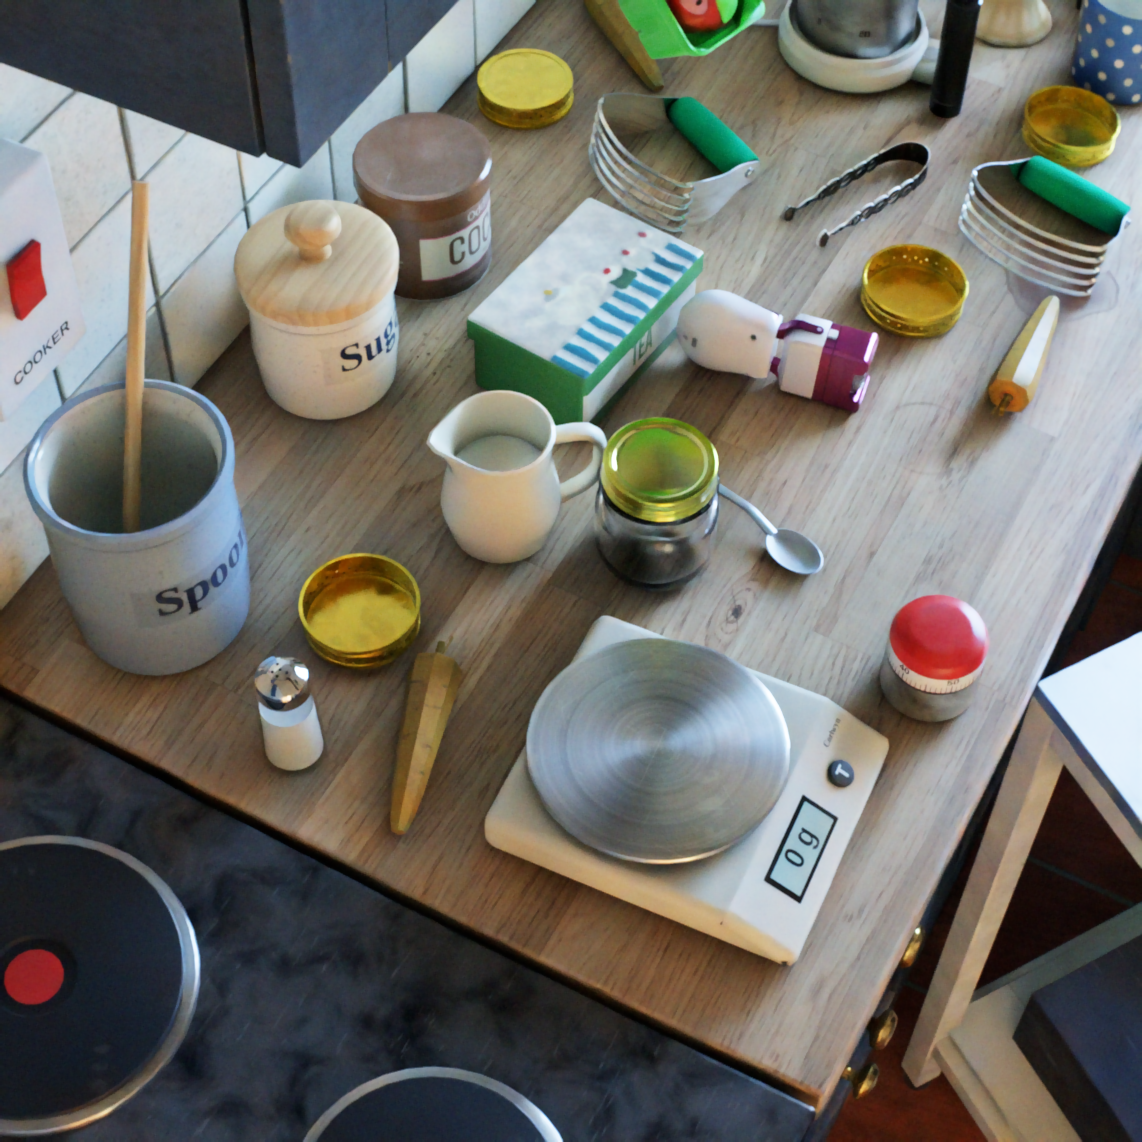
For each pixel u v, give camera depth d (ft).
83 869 3.996
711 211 5.100
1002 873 5.620
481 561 4.476
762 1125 3.718
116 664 4.266
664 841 3.887
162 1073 3.769
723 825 3.908
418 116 4.851
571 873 3.958
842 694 4.275
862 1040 6.332
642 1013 3.860
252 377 4.793
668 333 4.797
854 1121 6.829
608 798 3.943
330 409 4.660
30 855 4.013
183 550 3.985
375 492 4.589
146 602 4.053
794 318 4.913
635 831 3.900
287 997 3.867
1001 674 4.306
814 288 4.974
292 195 4.815
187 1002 3.841
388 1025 3.835
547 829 3.947
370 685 4.283
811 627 4.376
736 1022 3.835
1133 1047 6.097
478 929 3.956
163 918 3.934
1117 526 7.282
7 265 3.661
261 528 4.527
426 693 4.154
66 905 3.948
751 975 3.893
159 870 4.026
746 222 5.110
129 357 4.061
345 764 4.169
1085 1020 6.153
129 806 4.113
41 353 3.905
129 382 4.075
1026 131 5.289
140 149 4.145
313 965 3.908
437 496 4.582
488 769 4.164
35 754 4.183
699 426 4.708
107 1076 3.736
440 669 4.186
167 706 4.248
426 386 4.777
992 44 5.551
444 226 4.754
